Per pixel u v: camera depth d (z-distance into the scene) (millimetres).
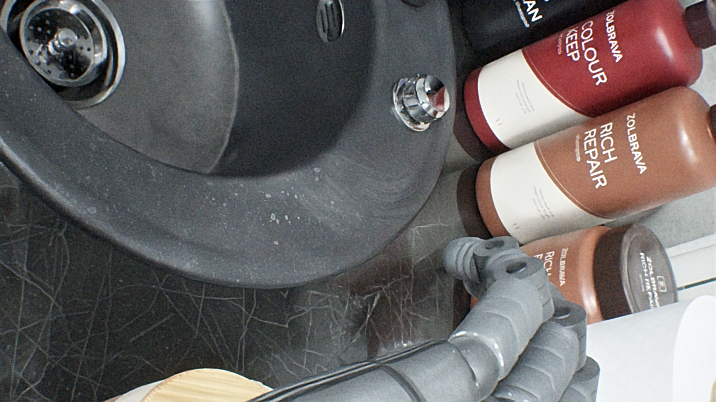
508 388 174
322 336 539
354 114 624
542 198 656
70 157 440
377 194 607
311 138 636
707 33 606
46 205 426
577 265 590
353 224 581
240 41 772
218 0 778
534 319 180
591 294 582
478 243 210
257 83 754
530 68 680
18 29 672
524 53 694
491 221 689
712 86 718
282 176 549
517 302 176
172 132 726
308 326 533
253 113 741
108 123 686
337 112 644
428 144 665
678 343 369
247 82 759
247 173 662
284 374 508
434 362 157
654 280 603
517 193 669
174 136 726
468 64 747
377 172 614
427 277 627
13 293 400
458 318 639
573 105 666
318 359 531
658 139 591
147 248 457
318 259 545
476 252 204
